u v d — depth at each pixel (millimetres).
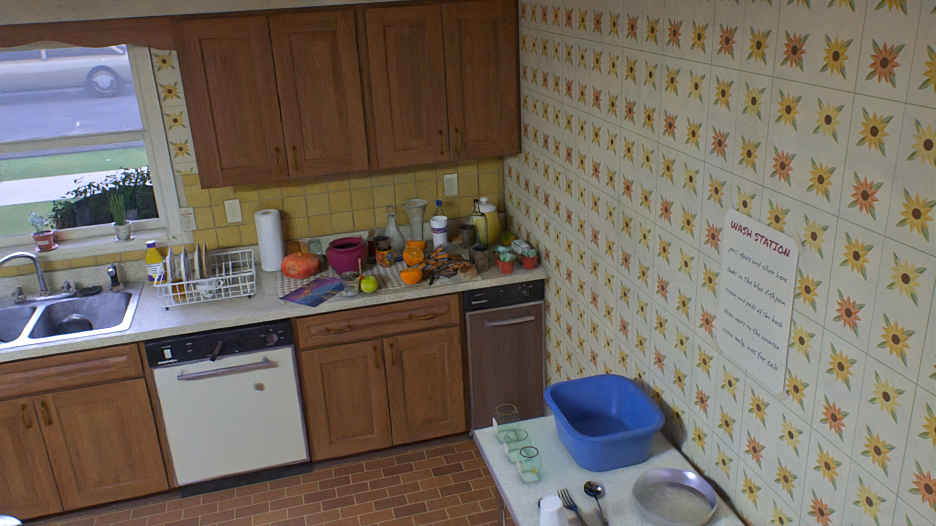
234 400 3429
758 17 1840
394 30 3350
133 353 3250
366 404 3622
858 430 1703
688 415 2449
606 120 2736
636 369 2780
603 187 2840
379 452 3829
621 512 2246
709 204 2158
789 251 1841
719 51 2013
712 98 2073
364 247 3607
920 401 1522
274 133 3360
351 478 3682
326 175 3499
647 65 2394
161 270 3655
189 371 3330
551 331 3647
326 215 3875
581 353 3299
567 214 3233
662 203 2421
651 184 2474
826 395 1790
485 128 3599
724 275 2128
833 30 1610
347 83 3368
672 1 2203
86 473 3377
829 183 1683
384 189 3907
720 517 2207
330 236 3904
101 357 3222
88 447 3340
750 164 1949
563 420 2435
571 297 3323
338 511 3466
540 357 3767
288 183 3772
